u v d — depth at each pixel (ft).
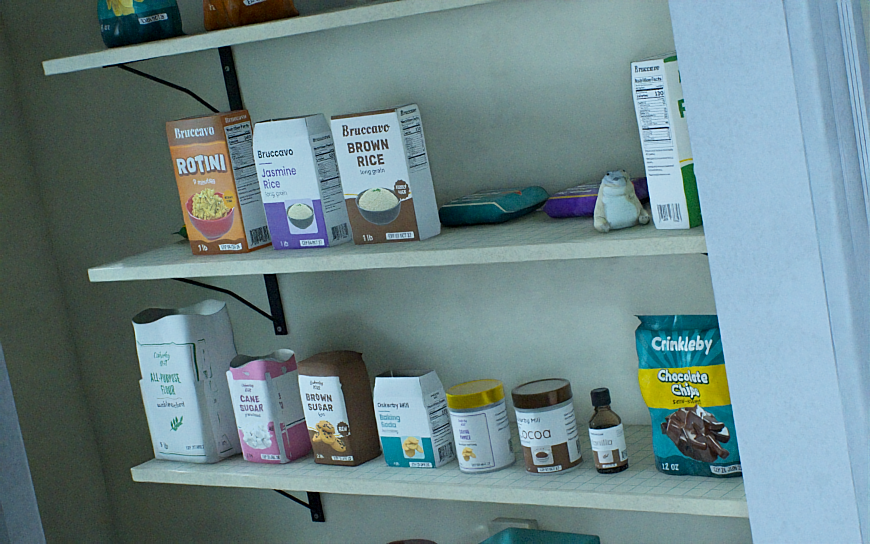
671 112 6.399
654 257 7.502
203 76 8.897
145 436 9.853
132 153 9.358
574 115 7.579
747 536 7.553
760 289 5.778
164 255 8.426
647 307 7.585
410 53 8.048
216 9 7.880
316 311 8.807
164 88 9.090
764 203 5.694
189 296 9.354
